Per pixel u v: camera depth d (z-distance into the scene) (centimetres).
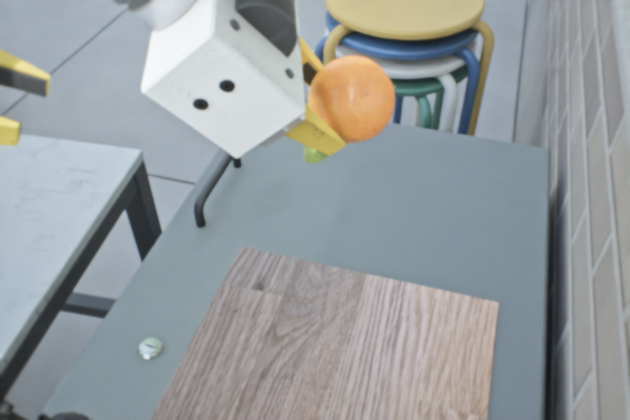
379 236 72.9
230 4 30.1
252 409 56.5
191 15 29.9
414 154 84.4
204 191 73.6
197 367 59.8
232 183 80.4
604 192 59.1
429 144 86.0
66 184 76.0
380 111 38.2
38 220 71.3
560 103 99.5
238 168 82.7
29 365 120.7
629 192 50.8
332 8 111.6
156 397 57.7
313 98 38.2
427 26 105.7
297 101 31.0
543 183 79.5
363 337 62.1
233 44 28.3
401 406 56.5
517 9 233.8
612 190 56.3
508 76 198.1
